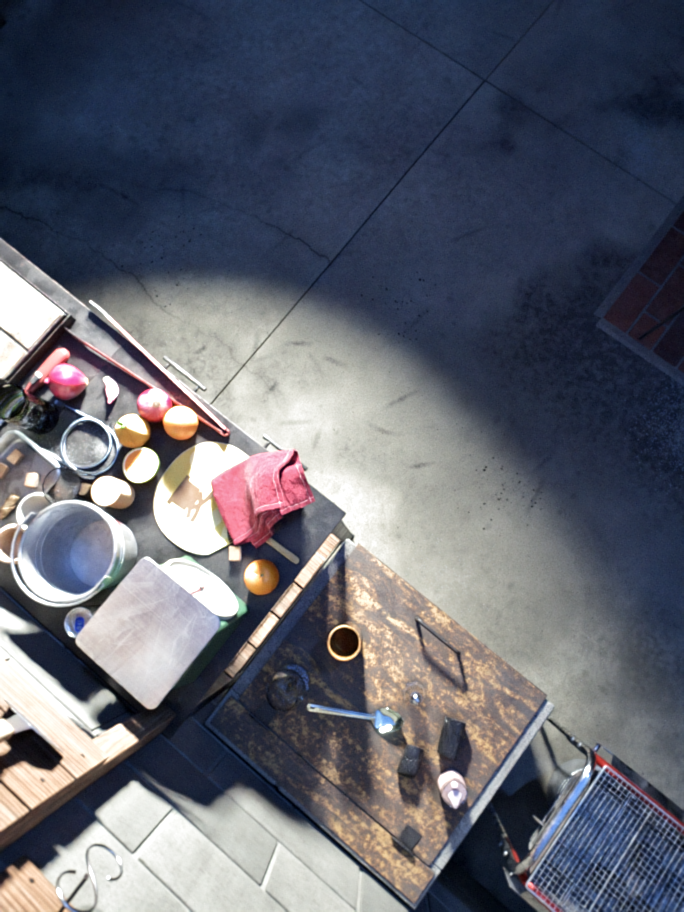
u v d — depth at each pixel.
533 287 2.347
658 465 2.206
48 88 2.562
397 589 1.553
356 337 2.324
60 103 2.547
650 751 2.026
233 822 1.226
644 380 2.267
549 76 2.523
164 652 1.123
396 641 1.529
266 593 1.332
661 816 1.363
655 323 2.296
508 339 2.309
